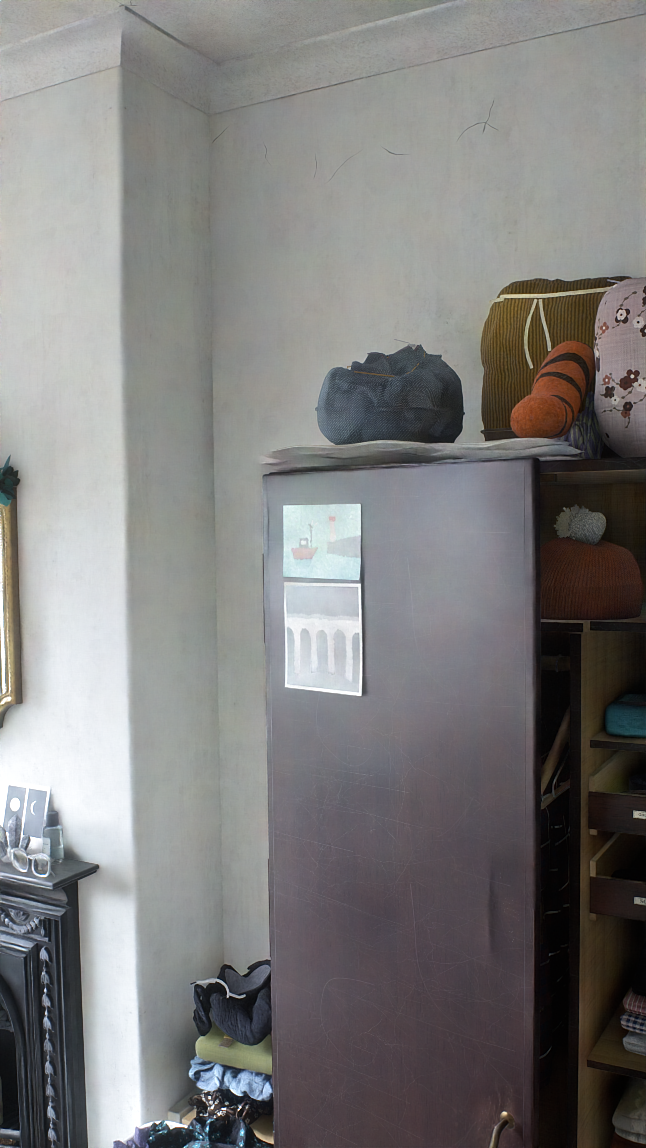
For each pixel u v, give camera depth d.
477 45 2.144
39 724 2.387
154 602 2.323
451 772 1.571
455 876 1.574
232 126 2.449
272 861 1.853
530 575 1.462
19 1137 2.459
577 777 1.622
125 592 2.249
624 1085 1.928
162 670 2.349
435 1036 1.612
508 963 1.513
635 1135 1.678
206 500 2.491
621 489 2.019
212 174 2.482
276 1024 1.865
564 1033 2.121
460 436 2.212
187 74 2.364
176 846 2.399
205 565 2.490
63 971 2.330
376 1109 1.705
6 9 2.087
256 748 2.495
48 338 2.322
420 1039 1.634
